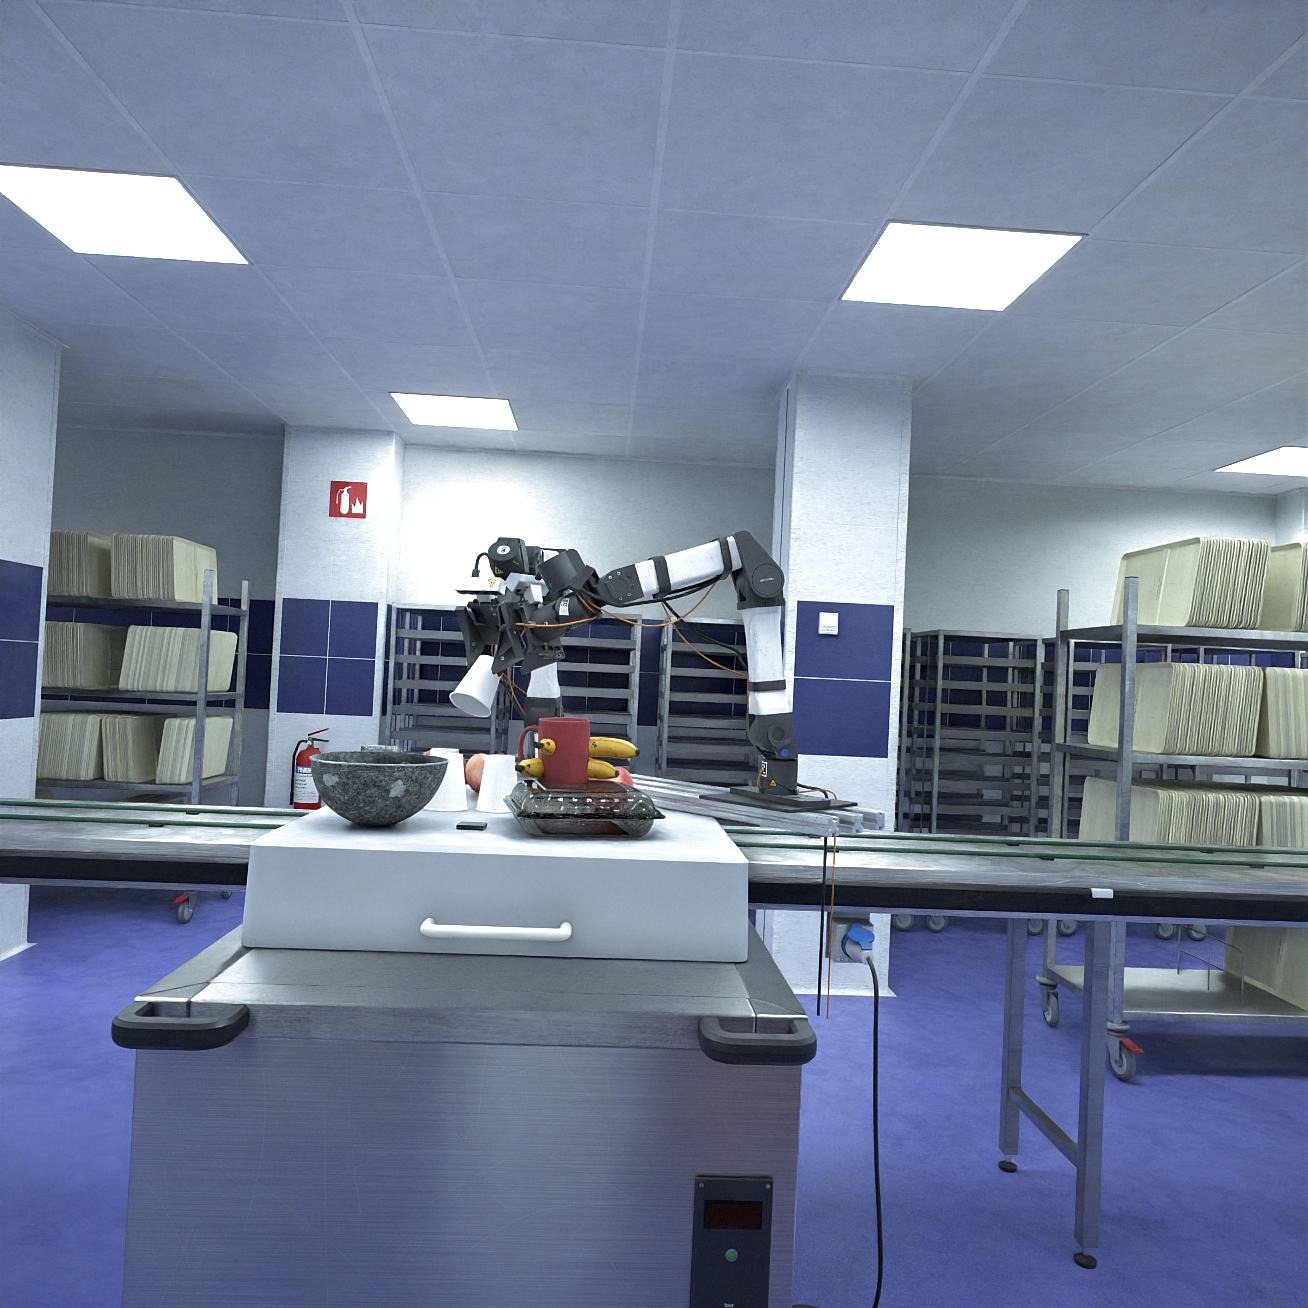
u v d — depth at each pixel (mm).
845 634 4153
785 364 4111
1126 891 2186
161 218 2997
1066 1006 4081
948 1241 2296
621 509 5964
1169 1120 3017
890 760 4152
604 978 1218
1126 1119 3009
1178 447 5155
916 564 6058
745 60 2113
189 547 4995
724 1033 1057
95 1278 2015
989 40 2012
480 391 4720
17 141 2592
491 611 1730
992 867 2230
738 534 1635
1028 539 6099
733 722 5208
